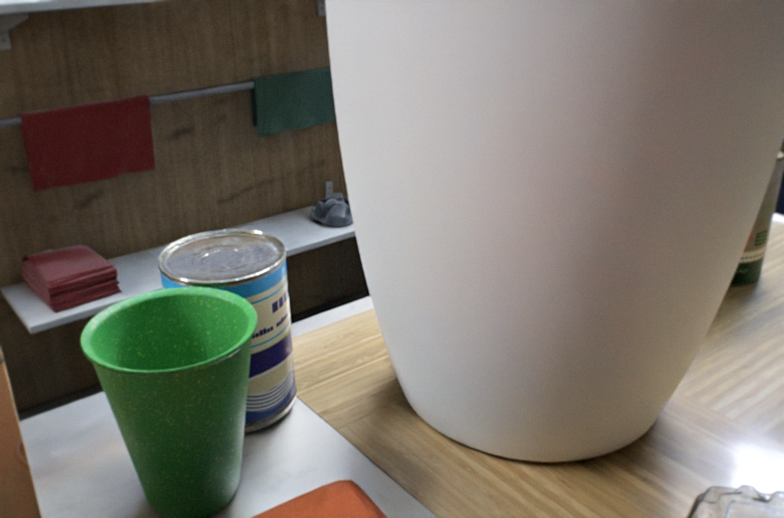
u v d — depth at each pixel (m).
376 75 0.363
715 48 0.318
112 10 1.829
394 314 0.435
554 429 0.425
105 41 1.842
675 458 0.456
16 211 1.844
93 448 0.469
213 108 2.066
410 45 0.341
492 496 0.428
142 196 2.024
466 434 0.451
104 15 1.822
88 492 0.434
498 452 0.449
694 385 0.523
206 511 0.411
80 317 1.761
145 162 1.904
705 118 0.332
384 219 0.400
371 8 0.351
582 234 0.351
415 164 0.365
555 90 0.321
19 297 1.821
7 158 1.793
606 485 0.435
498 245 0.362
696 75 0.321
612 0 0.303
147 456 0.387
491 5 0.314
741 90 0.333
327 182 2.361
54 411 0.503
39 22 1.742
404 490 0.433
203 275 0.445
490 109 0.332
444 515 0.415
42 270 1.790
